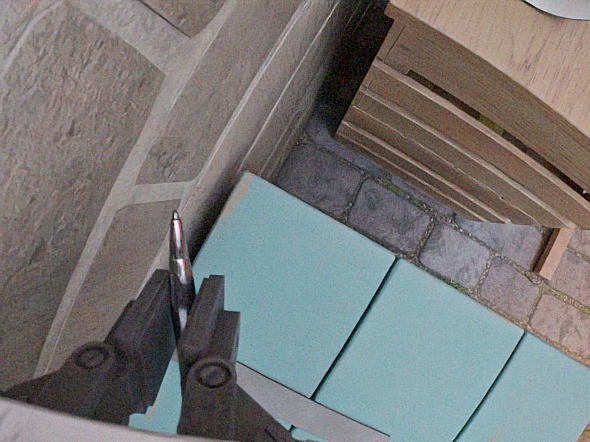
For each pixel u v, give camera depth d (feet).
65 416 0.174
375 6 2.526
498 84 0.854
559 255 2.421
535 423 0.964
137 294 0.847
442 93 1.647
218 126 0.755
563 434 0.964
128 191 0.529
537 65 0.765
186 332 0.318
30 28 0.214
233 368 0.289
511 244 2.542
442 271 2.553
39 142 0.285
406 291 0.961
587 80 0.763
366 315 0.970
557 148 0.944
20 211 0.303
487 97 0.944
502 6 0.763
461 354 0.963
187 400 0.252
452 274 2.553
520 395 0.963
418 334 0.964
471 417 0.977
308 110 2.188
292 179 2.555
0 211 0.274
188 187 0.805
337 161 2.549
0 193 0.264
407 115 1.434
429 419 0.969
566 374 0.959
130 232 0.601
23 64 0.223
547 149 0.988
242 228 0.965
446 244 2.548
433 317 0.962
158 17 0.360
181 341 0.306
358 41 2.523
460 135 1.292
